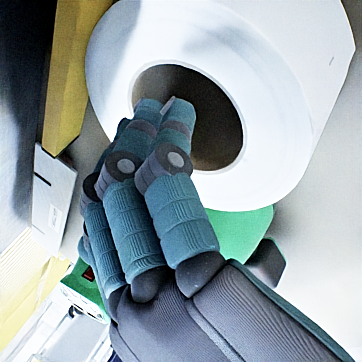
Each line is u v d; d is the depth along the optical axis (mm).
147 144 145
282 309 97
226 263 102
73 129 459
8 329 2633
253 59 177
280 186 225
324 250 405
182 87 288
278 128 197
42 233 774
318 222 381
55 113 397
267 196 236
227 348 96
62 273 3528
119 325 123
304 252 424
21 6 321
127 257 117
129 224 120
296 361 91
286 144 201
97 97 254
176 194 107
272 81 180
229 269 97
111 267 131
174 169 112
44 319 7506
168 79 273
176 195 107
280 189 227
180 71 285
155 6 184
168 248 105
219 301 93
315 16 202
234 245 314
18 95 426
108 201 128
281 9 184
